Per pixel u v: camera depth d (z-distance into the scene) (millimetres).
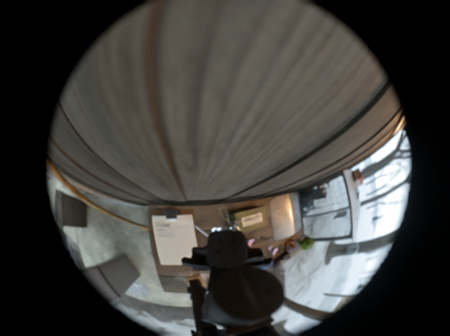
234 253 95
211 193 360
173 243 366
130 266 443
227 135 92
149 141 71
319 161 202
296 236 580
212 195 407
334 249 1301
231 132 89
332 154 171
